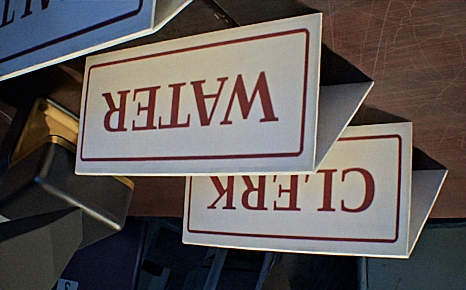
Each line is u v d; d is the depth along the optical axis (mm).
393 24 320
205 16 365
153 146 391
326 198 423
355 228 405
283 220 443
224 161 354
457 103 361
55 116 540
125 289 1297
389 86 368
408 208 384
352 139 416
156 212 719
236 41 362
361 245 400
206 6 357
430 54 331
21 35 325
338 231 413
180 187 624
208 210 490
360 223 403
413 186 431
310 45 329
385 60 348
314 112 322
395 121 399
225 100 360
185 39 389
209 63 372
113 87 424
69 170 438
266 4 339
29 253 144
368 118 406
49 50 302
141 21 255
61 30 297
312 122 322
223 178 485
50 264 154
